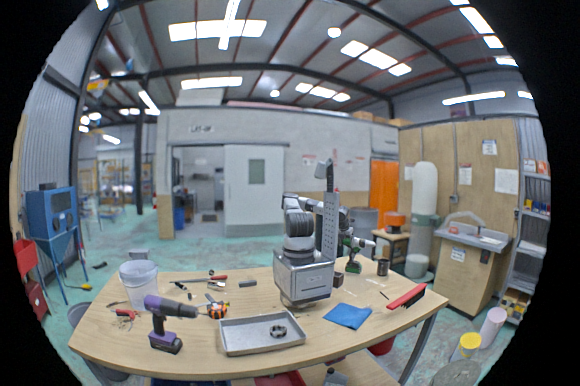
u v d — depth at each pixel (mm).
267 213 5721
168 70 7743
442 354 1311
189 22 5163
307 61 8723
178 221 6086
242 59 8605
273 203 5741
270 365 641
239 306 1034
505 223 1722
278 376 1249
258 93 13614
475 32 3167
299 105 14745
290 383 1177
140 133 7742
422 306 910
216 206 9256
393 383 1024
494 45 2884
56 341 818
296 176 5906
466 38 3793
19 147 1017
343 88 11472
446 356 1257
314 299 994
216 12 4947
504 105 4487
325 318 925
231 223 5492
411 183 3461
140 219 7245
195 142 5048
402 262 3313
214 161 9682
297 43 7517
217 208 9909
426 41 5100
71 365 666
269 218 5748
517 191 1520
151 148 16789
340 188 6304
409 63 7251
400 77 8705
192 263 3799
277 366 638
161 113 4802
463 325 1600
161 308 620
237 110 5323
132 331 701
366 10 4451
